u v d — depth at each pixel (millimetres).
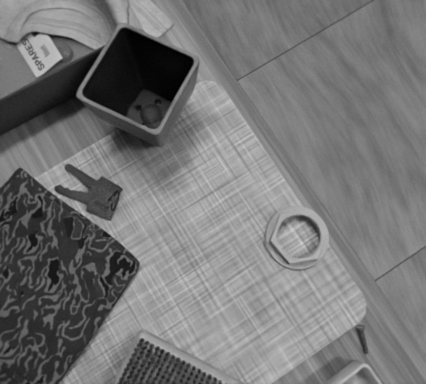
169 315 464
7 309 455
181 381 426
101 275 453
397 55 1502
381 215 1387
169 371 437
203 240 481
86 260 458
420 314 1325
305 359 456
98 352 456
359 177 1412
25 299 458
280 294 469
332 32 1518
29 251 468
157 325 462
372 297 472
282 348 458
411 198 1399
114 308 465
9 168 498
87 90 429
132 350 441
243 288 470
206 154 501
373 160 1424
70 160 498
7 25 522
